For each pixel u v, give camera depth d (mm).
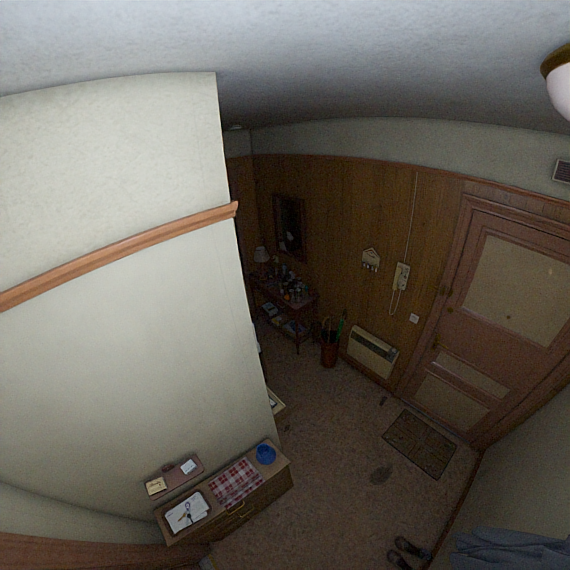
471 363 1453
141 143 368
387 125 1338
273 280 3011
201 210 514
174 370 622
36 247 300
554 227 778
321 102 894
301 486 1590
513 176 876
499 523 679
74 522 436
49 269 329
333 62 377
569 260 760
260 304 3704
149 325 525
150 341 540
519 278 1030
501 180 937
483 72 292
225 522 967
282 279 2882
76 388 426
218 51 287
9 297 273
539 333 987
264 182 2677
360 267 2074
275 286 2895
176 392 654
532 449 852
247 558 1081
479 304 1302
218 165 495
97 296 415
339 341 2599
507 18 132
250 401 939
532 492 633
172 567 759
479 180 1027
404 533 1126
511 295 1098
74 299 381
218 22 198
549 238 823
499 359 1250
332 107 1044
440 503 1251
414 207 1457
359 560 1020
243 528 1281
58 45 143
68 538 373
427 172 1274
